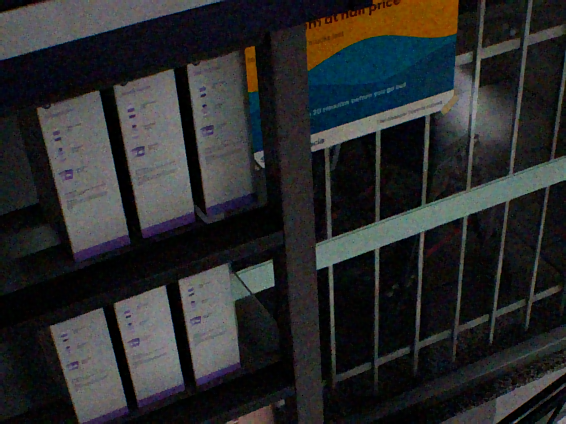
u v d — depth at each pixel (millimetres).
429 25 1998
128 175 820
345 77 1978
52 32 652
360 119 2066
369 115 2070
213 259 859
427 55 2043
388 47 1983
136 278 836
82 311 825
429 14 1980
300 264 913
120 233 846
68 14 650
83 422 964
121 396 967
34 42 651
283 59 766
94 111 762
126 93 766
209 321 961
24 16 636
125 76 718
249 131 844
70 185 792
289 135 815
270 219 888
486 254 3504
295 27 753
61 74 676
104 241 843
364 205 3200
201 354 983
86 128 768
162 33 694
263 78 788
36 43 652
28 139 812
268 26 731
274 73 770
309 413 1057
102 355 922
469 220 3350
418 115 2136
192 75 784
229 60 791
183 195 854
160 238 924
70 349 899
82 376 926
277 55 761
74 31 659
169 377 983
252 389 1013
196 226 936
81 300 819
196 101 801
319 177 3236
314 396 1043
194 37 708
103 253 911
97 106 761
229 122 829
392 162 3368
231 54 789
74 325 884
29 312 809
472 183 3169
